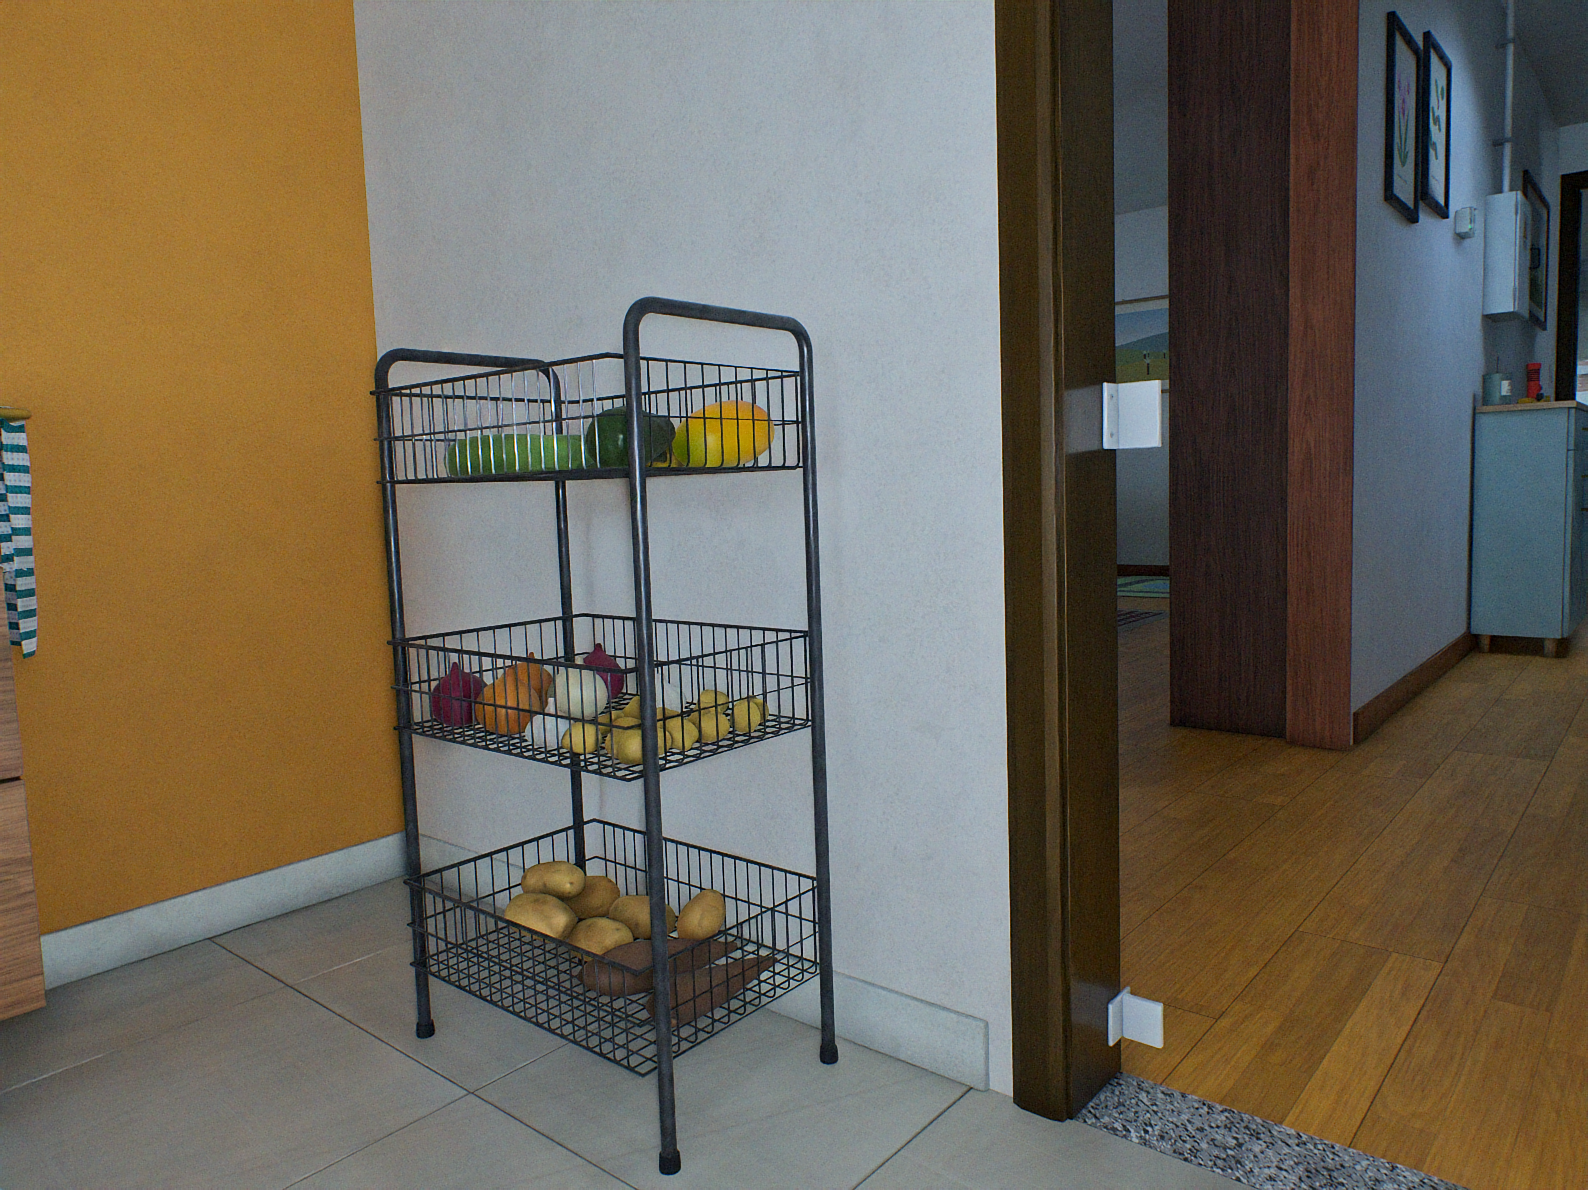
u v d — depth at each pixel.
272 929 1.747
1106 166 1.139
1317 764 2.504
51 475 1.545
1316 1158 1.074
